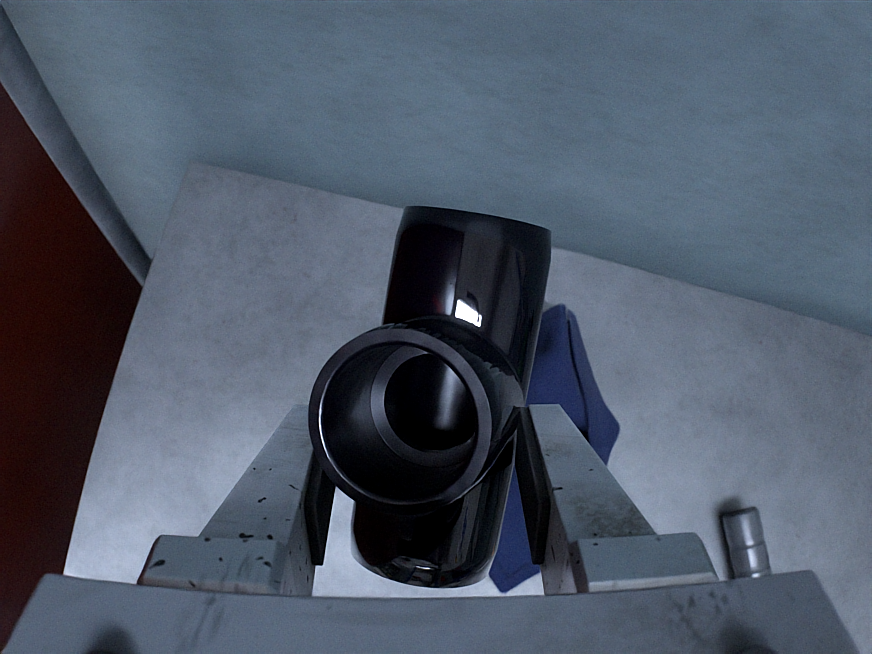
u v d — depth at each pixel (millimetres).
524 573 428
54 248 426
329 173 500
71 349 488
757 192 407
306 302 461
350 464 127
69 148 396
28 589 463
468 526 145
